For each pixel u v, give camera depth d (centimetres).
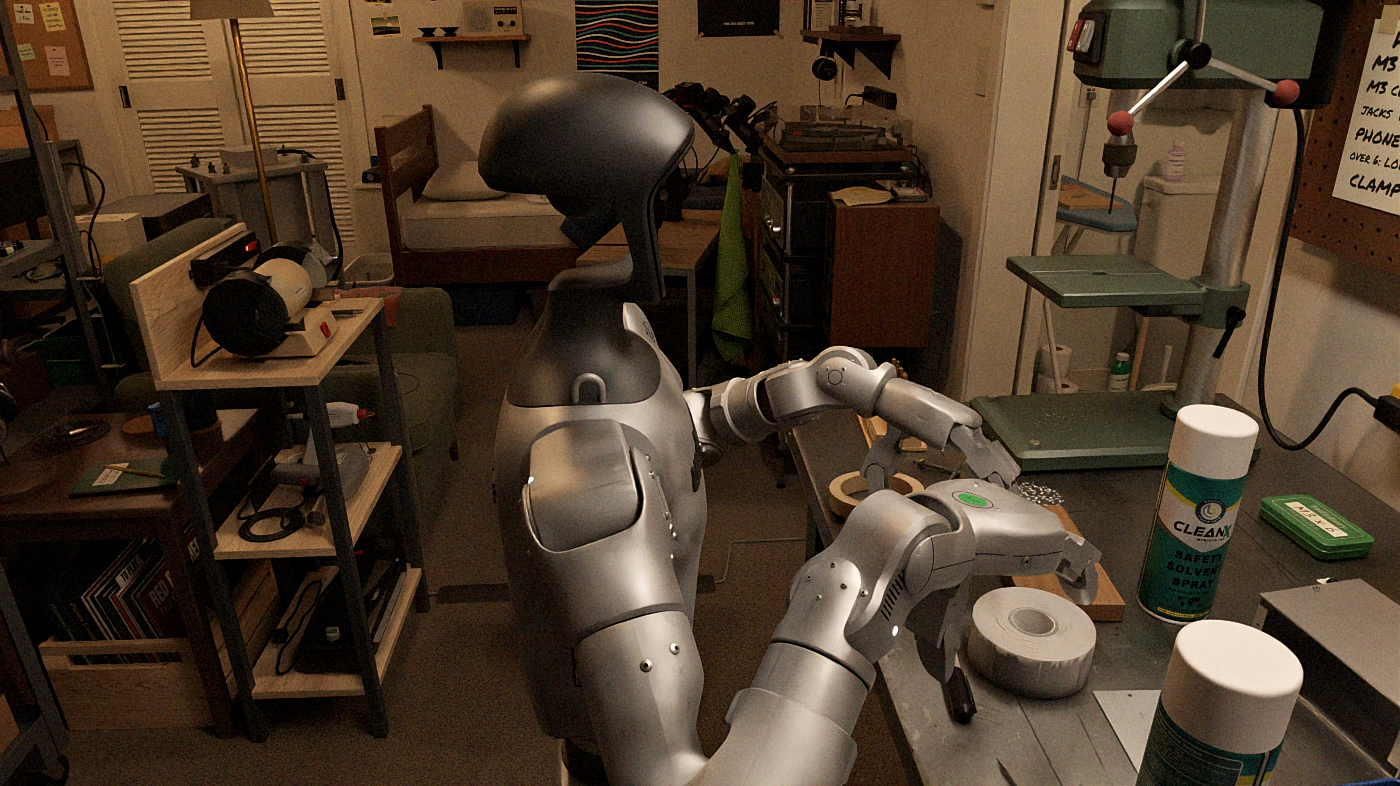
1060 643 69.9
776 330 268.6
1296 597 71.8
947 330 239.4
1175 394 110.3
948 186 237.0
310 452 190.5
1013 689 70.0
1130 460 102.9
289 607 200.9
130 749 178.6
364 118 464.3
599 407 56.7
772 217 263.0
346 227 494.4
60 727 164.3
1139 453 102.7
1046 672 68.5
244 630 195.3
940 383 249.2
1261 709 44.0
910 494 54.3
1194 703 45.9
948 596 55.3
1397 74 90.5
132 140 465.2
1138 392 117.4
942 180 241.6
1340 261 102.8
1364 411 100.0
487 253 398.3
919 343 229.4
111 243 240.8
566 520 49.4
